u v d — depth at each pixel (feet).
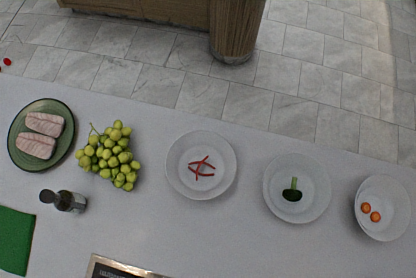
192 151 2.176
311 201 2.048
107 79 5.839
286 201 2.092
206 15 5.469
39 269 1.926
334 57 6.080
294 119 5.594
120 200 2.106
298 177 2.140
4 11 6.582
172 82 5.821
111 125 2.291
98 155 2.026
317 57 6.066
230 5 4.297
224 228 2.053
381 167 2.202
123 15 6.250
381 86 5.878
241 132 2.282
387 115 5.658
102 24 6.309
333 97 5.762
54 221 2.045
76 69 5.921
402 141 5.479
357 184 2.157
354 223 2.063
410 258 1.966
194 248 2.007
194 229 2.048
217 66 5.949
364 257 1.981
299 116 5.615
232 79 5.855
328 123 5.577
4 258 1.895
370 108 5.701
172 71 5.902
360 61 6.069
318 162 1.997
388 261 1.966
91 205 2.090
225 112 5.623
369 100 5.760
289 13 6.452
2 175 2.146
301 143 2.259
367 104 5.729
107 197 2.111
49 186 2.128
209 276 1.947
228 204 2.107
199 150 2.184
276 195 2.101
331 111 5.661
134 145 2.240
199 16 5.545
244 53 5.598
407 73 6.017
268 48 6.113
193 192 2.014
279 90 5.790
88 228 2.036
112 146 2.026
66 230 2.027
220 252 2.000
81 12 6.411
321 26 6.353
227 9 4.409
